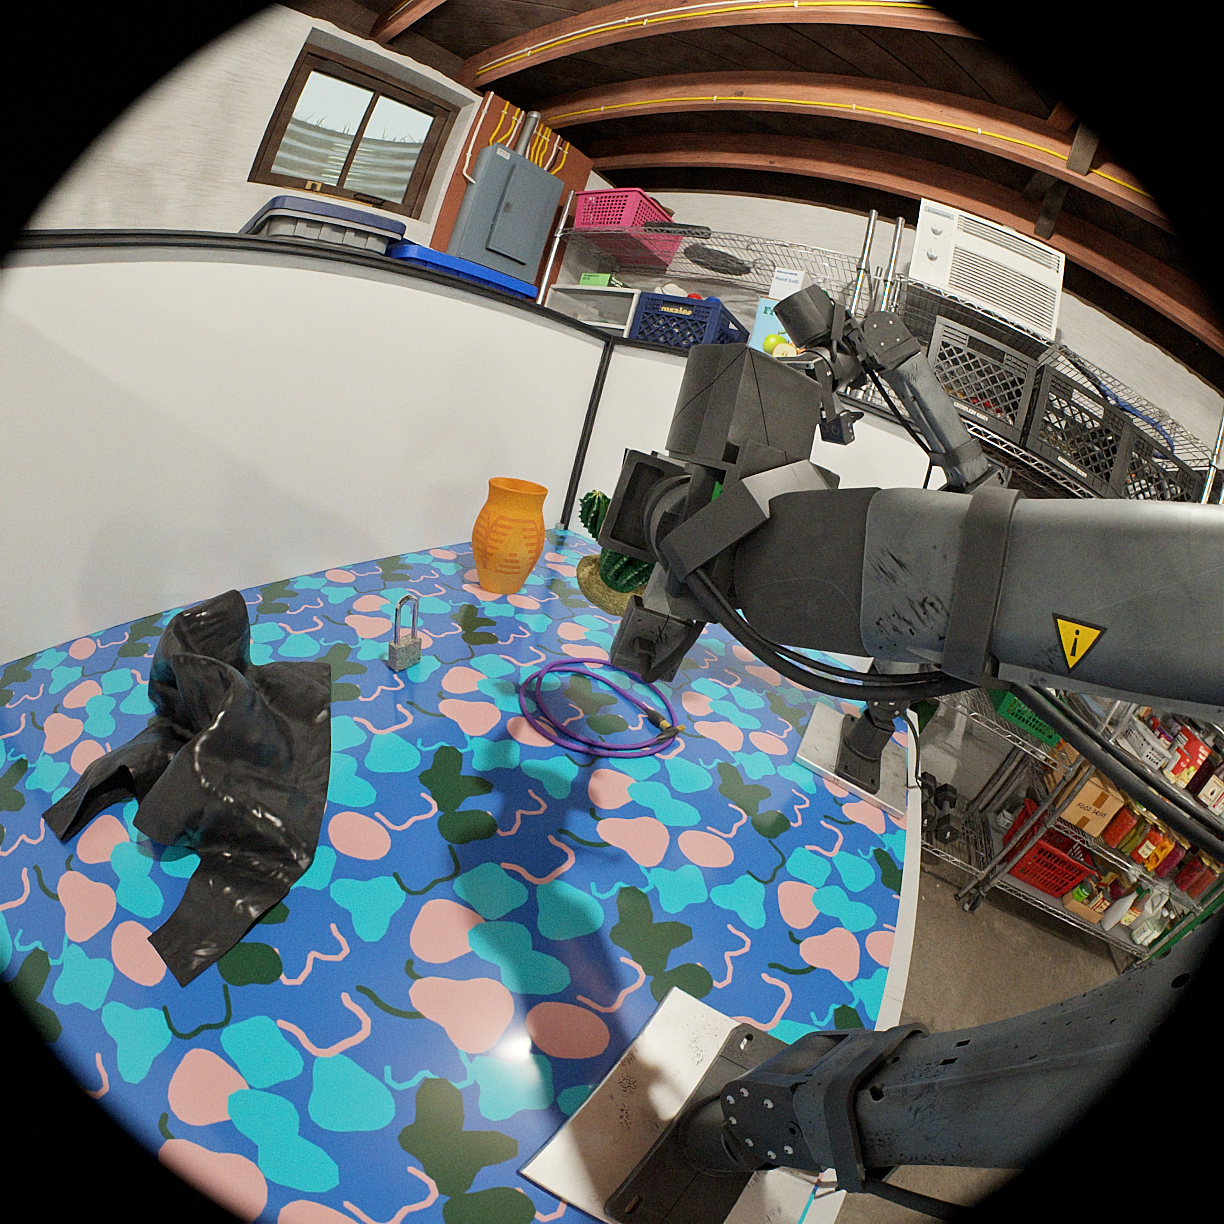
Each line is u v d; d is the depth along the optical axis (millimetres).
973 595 92
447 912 313
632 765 532
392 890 314
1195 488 460
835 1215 94
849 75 517
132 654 403
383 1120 145
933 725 1540
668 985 294
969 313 825
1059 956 808
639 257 1533
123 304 253
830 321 412
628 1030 253
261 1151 87
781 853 448
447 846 371
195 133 351
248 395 486
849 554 139
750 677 798
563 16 520
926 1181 278
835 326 408
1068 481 766
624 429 1129
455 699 555
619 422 1131
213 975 180
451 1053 208
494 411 908
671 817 470
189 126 325
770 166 1072
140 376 328
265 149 569
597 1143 158
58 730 254
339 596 688
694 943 335
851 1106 85
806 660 170
